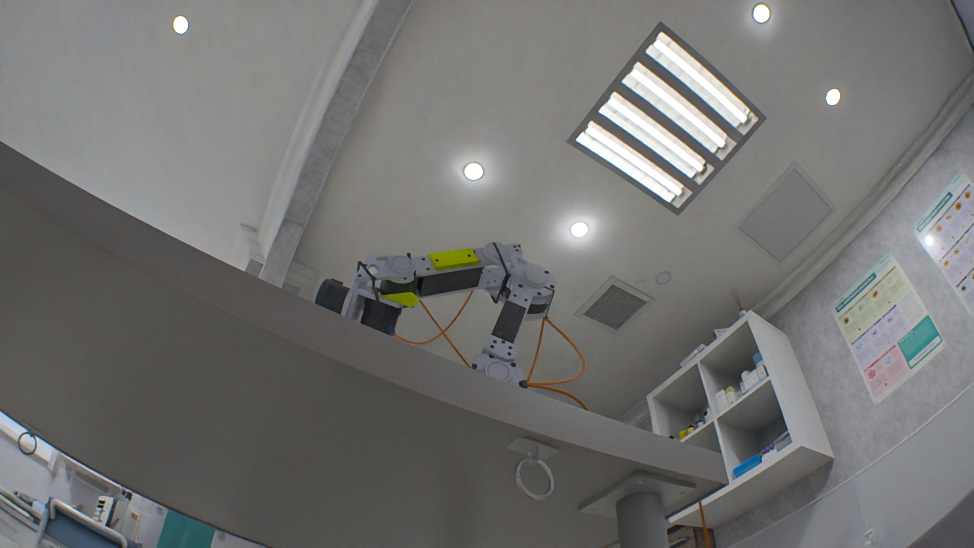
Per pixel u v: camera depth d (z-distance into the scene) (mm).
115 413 492
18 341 410
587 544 709
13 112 1715
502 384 480
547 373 3014
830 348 2162
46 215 288
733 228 2299
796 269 2464
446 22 1691
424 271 852
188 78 1789
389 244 2365
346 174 2110
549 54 1777
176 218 2276
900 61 1634
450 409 443
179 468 578
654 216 2264
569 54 1775
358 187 2155
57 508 1141
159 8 1556
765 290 2583
